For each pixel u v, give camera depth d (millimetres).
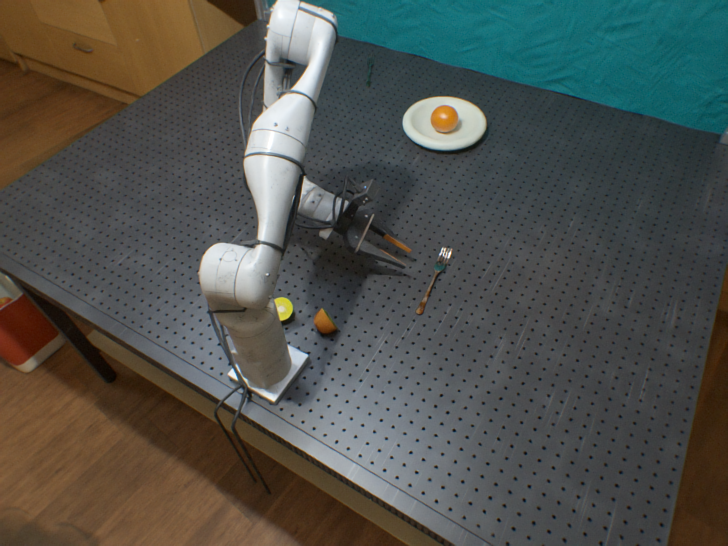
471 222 1288
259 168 794
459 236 1259
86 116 3150
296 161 815
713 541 1601
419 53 1798
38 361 2048
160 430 1878
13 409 1950
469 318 1108
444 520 861
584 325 1088
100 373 1931
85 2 2666
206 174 1436
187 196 1381
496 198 1339
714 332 2063
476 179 1388
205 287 780
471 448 932
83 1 2668
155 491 1744
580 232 1255
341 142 1508
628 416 961
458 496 881
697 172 1376
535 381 1011
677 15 1333
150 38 2611
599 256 1205
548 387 1002
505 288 1155
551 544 832
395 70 1747
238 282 763
